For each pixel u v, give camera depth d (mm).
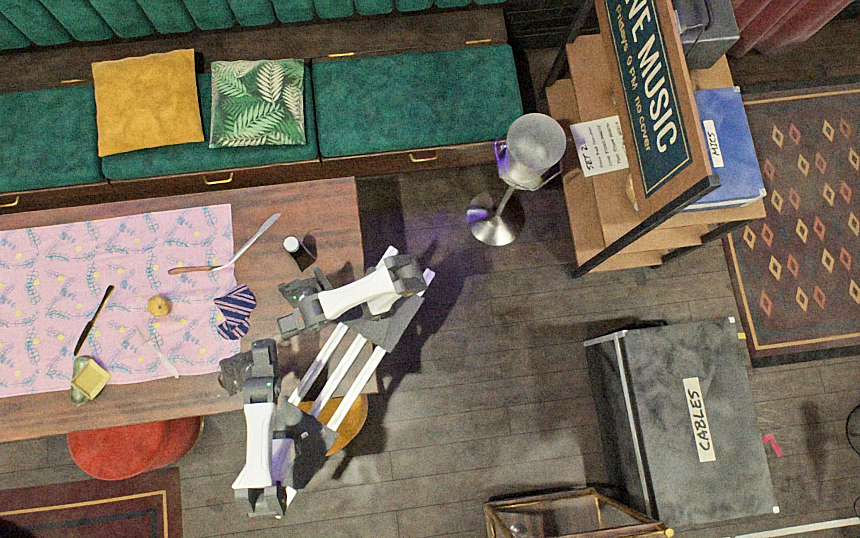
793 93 2837
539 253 2645
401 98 2274
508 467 2456
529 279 2619
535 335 2570
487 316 2581
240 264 1833
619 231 2195
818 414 2539
